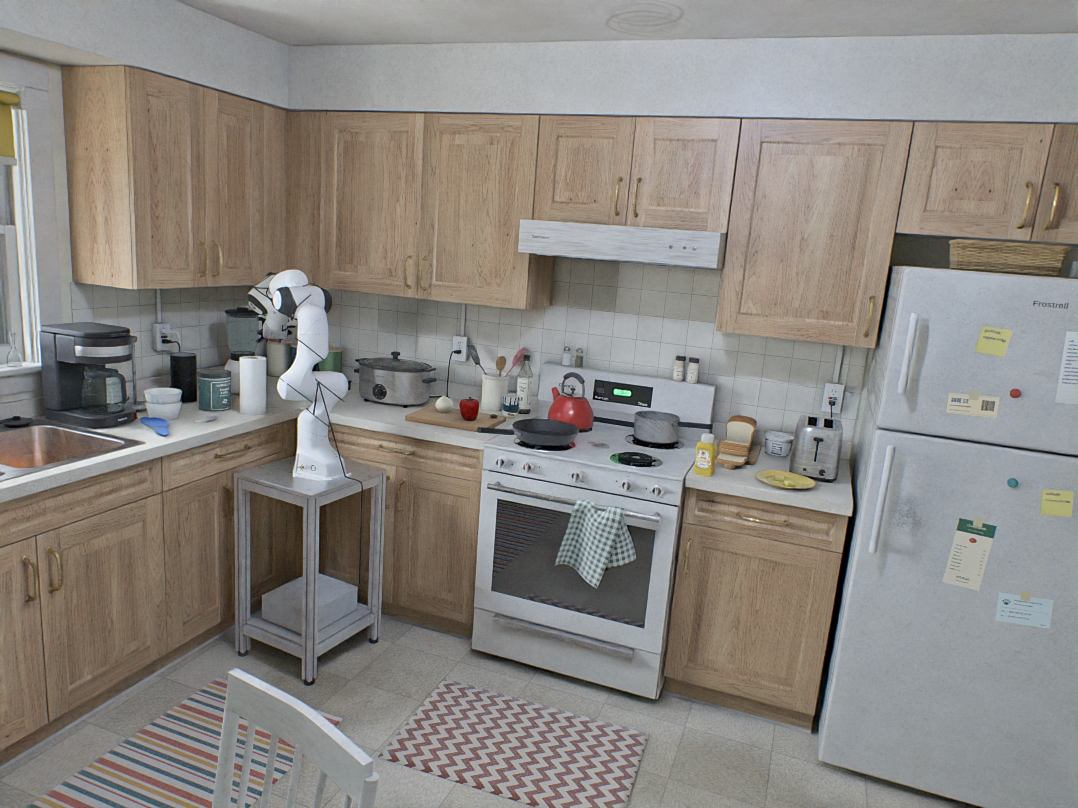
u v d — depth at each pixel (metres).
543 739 2.628
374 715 2.696
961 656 2.348
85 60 2.575
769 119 2.670
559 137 2.953
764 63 2.624
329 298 2.902
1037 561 2.227
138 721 2.568
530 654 2.993
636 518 2.674
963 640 2.338
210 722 2.583
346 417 3.146
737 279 2.801
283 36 3.123
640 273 3.243
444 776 2.412
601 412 3.317
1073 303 2.086
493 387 3.415
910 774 2.466
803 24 2.436
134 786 2.270
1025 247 2.187
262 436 3.107
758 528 2.656
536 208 3.028
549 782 2.421
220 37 2.918
